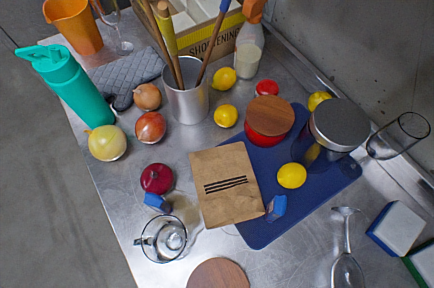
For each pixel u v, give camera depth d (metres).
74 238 1.356
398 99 0.509
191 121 0.641
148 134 0.568
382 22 0.462
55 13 0.704
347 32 0.535
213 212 0.532
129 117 0.669
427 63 0.430
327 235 0.533
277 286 0.489
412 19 0.418
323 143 0.464
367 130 0.458
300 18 0.631
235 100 0.695
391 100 0.523
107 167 0.603
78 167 1.546
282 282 0.493
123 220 0.546
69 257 1.312
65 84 0.471
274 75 0.737
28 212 1.418
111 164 0.607
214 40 0.479
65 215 1.412
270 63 0.759
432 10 0.388
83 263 1.300
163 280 0.493
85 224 1.390
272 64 0.757
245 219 0.545
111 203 0.563
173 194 0.573
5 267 1.288
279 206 0.448
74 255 1.317
